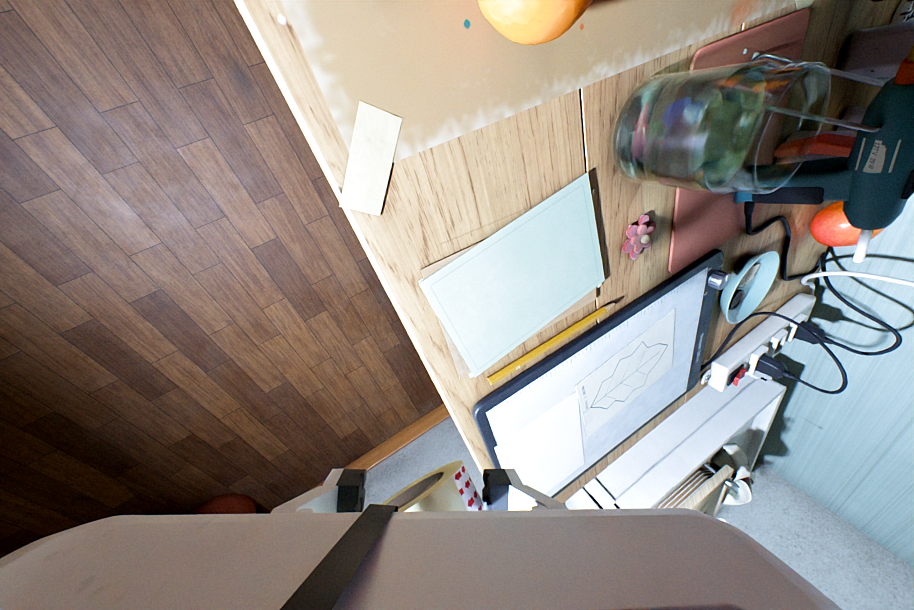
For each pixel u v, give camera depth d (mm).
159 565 77
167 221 724
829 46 316
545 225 240
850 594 680
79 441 817
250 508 1077
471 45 171
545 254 252
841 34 317
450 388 268
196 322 829
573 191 240
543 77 196
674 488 516
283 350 961
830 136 253
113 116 626
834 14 300
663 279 349
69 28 563
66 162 622
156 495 962
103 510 911
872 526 716
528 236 237
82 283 702
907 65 195
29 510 828
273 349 946
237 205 770
